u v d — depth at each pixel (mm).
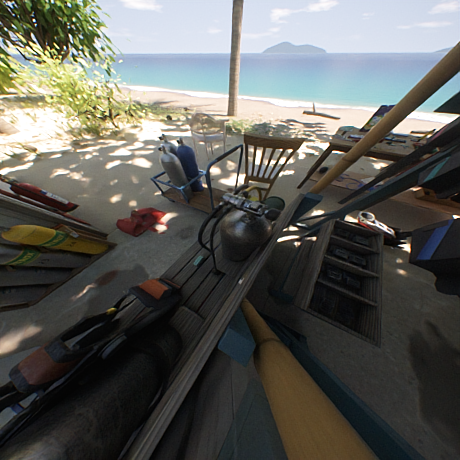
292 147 975
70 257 1139
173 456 466
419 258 246
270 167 1596
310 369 484
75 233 1039
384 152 1206
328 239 876
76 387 301
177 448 477
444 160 363
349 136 1362
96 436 208
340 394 369
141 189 2030
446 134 428
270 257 1349
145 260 1333
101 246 1311
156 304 523
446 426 738
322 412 139
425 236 275
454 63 401
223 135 2204
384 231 1291
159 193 1971
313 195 524
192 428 475
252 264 413
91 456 193
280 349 254
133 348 415
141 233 1509
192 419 518
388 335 975
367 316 655
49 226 1097
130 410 265
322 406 146
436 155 607
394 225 1595
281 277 1229
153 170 2358
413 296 1130
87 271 1268
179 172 1207
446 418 754
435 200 1523
